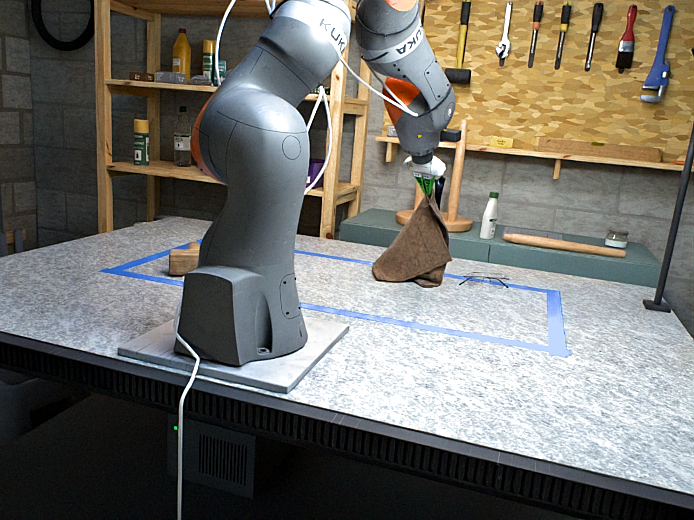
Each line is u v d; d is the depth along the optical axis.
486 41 2.343
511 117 2.374
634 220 2.333
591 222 2.384
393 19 1.128
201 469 1.529
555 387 1.039
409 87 1.320
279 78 1.027
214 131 0.960
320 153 2.679
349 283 1.570
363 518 1.463
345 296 1.456
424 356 1.127
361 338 1.191
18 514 1.375
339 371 1.031
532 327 1.344
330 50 1.015
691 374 1.148
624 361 1.186
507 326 1.336
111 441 1.697
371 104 2.560
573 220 2.404
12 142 3.046
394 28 1.149
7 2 2.889
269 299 1.021
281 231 1.003
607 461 0.816
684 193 1.495
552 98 2.312
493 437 0.855
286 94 1.055
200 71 2.778
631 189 2.312
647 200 2.303
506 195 2.465
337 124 2.213
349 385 0.981
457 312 1.405
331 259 1.809
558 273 2.040
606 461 0.816
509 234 2.109
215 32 2.712
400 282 1.621
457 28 2.366
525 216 2.460
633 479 0.778
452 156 2.500
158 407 1.014
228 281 0.947
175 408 0.951
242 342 0.985
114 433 1.739
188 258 1.493
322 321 1.227
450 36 2.381
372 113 2.567
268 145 0.930
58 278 1.407
